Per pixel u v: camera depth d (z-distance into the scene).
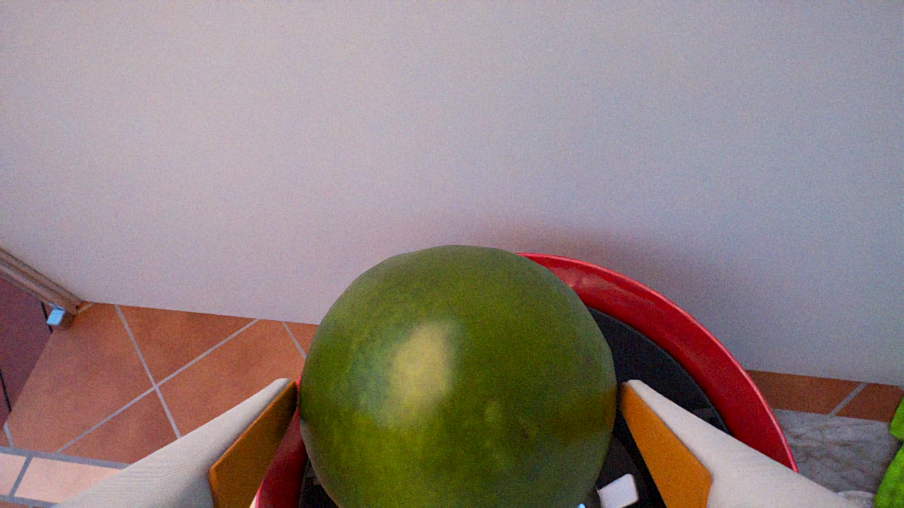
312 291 0.601
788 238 0.396
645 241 0.425
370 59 0.310
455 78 0.313
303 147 0.387
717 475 0.085
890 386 0.589
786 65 0.275
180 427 0.643
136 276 0.637
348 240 0.492
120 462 0.631
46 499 0.620
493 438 0.101
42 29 0.328
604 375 0.113
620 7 0.261
